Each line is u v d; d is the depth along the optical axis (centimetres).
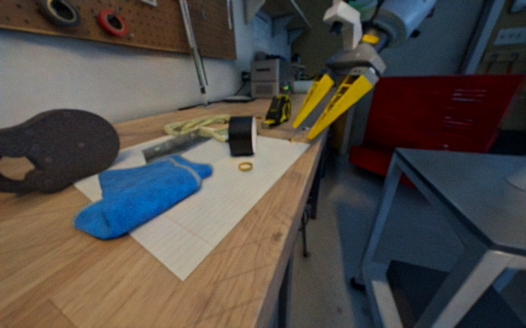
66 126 20.5
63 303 10.0
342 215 133.0
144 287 10.6
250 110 67.5
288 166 24.2
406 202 144.1
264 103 84.6
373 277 72.0
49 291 10.6
